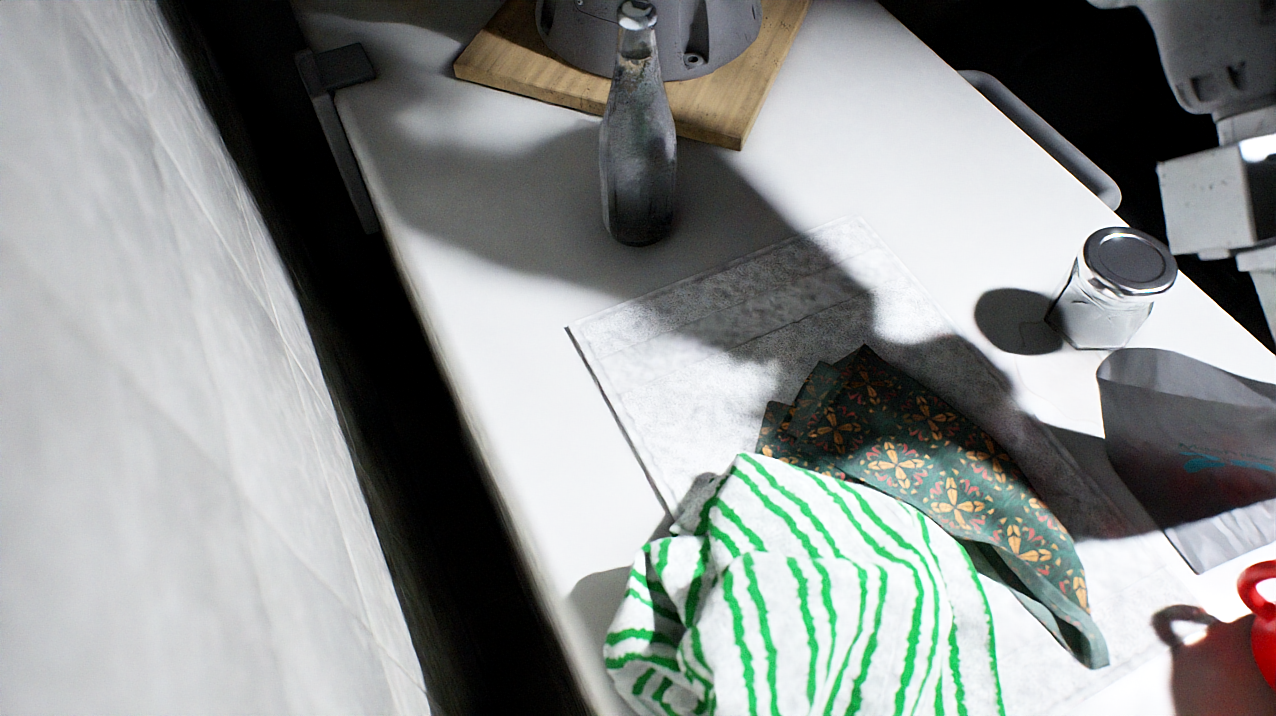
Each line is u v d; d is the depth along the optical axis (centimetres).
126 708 17.4
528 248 72.6
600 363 65.3
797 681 45.6
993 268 71.4
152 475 24.3
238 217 64.6
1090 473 60.4
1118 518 58.0
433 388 166.5
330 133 86.3
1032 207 75.6
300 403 57.3
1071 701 51.2
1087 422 62.8
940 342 66.5
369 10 92.5
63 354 21.5
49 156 26.7
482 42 86.2
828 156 79.3
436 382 154.2
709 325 67.4
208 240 48.1
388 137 80.7
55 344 21.3
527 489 59.6
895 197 76.2
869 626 48.6
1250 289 159.8
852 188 76.9
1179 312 68.8
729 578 47.4
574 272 71.1
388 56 87.8
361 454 83.3
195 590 23.9
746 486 54.7
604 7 78.6
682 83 82.5
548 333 67.4
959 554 54.0
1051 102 148.8
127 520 21.3
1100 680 51.9
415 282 71.3
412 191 76.5
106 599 18.5
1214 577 56.1
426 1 93.5
